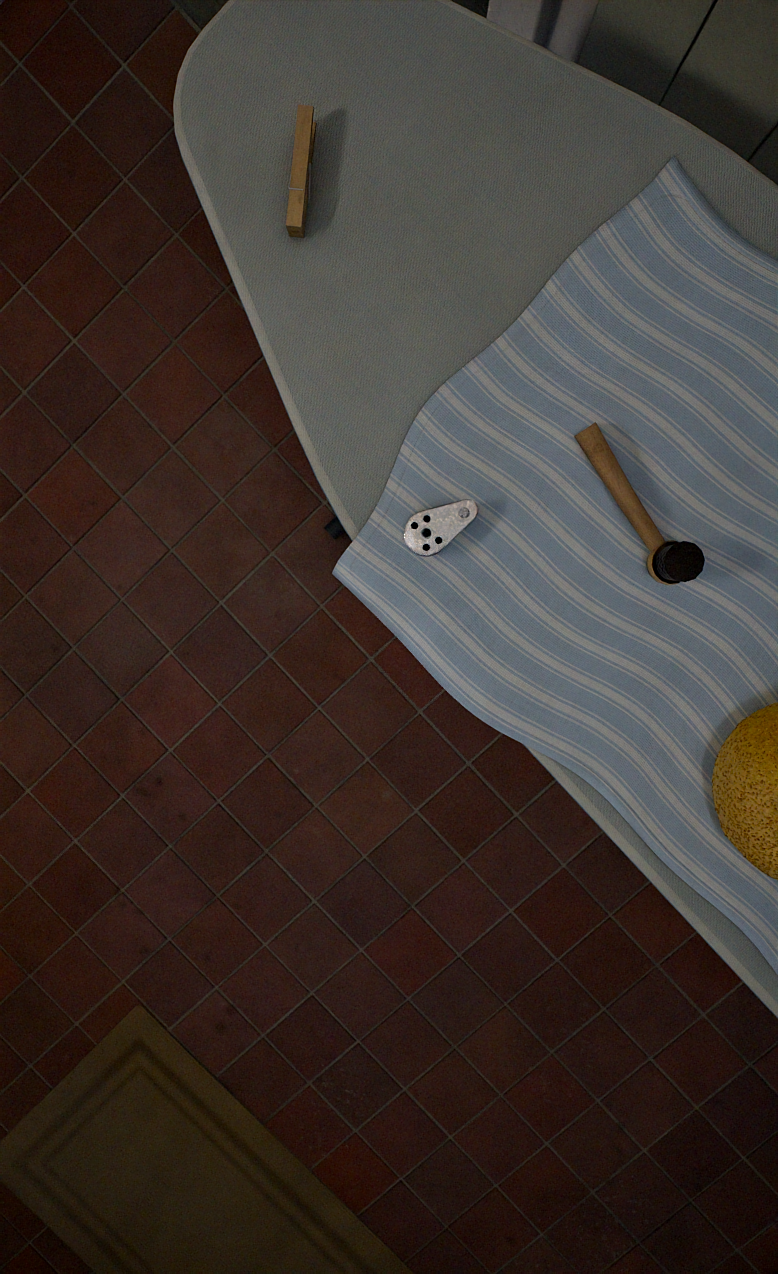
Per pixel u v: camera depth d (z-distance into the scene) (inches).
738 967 17.09
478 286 16.04
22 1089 55.96
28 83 49.75
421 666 51.77
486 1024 53.76
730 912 16.87
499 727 16.78
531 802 52.33
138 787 53.49
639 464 16.16
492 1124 54.37
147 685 52.84
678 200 15.64
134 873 54.07
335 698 52.24
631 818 16.80
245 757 52.93
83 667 52.95
